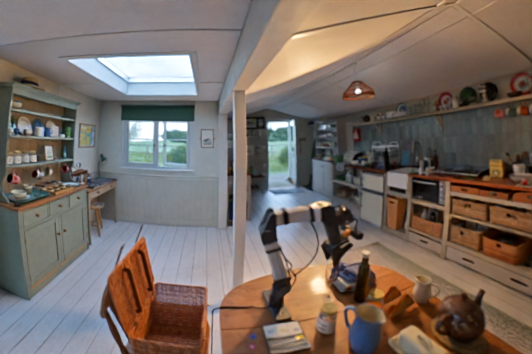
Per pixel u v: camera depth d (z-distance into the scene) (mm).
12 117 1569
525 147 824
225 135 3310
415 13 899
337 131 4089
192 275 1775
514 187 699
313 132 5672
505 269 596
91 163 3128
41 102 2012
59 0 837
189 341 657
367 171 2772
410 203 1765
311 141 5653
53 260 1447
